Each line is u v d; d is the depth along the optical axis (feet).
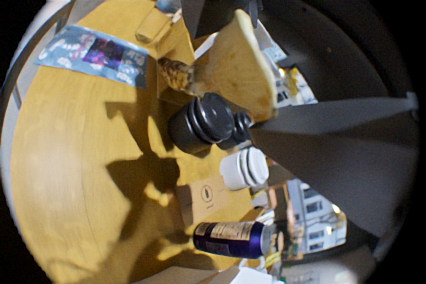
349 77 5.231
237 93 0.166
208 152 1.007
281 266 7.661
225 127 0.654
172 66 0.189
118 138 0.505
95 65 0.460
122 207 0.405
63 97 0.303
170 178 0.656
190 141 0.711
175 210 0.541
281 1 6.781
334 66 6.693
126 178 0.473
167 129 0.768
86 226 0.250
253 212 1.068
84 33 0.377
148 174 0.566
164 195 0.587
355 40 2.291
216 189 0.764
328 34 4.688
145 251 0.376
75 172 0.301
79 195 0.283
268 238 0.436
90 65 0.432
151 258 0.374
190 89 0.201
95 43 0.459
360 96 4.729
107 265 0.218
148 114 0.690
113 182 0.420
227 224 0.549
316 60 8.752
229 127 0.693
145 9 1.036
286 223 8.283
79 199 0.276
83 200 0.288
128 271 0.263
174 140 0.750
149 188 0.541
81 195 0.290
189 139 0.705
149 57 0.846
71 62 0.328
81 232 0.220
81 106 0.381
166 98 0.811
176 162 0.731
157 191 0.567
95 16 0.434
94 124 0.423
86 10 2.008
